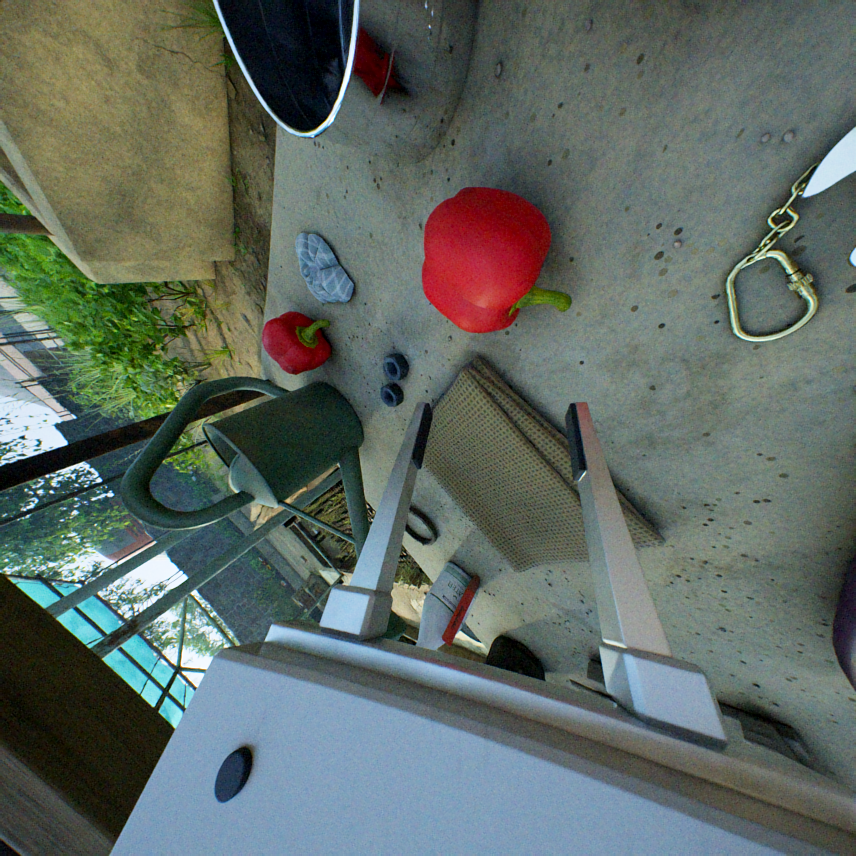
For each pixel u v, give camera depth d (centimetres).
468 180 19.1
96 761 24.2
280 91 16.4
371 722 5.4
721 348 16.5
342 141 16.1
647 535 23.8
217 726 5.9
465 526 43.1
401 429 39.1
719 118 13.0
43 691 25.2
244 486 34.6
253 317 205.2
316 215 27.9
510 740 5.0
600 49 13.8
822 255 13.3
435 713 5.4
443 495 42.0
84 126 104.0
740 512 20.4
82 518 816.4
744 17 11.7
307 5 17.0
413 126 16.7
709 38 12.3
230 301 211.8
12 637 26.9
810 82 11.6
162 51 101.4
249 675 6.3
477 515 34.6
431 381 30.6
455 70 16.0
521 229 14.0
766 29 11.6
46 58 90.5
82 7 87.8
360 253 27.2
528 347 22.4
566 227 17.4
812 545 19.3
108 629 621.9
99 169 113.9
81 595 75.3
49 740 22.5
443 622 45.3
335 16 18.2
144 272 173.6
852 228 12.7
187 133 120.1
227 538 1118.6
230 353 269.3
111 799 23.0
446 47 14.9
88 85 98.2
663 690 5.8
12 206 255.9
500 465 28.6
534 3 14.3
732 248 14.5
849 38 11.0
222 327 246.4
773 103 12.2
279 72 16.5
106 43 94.2
